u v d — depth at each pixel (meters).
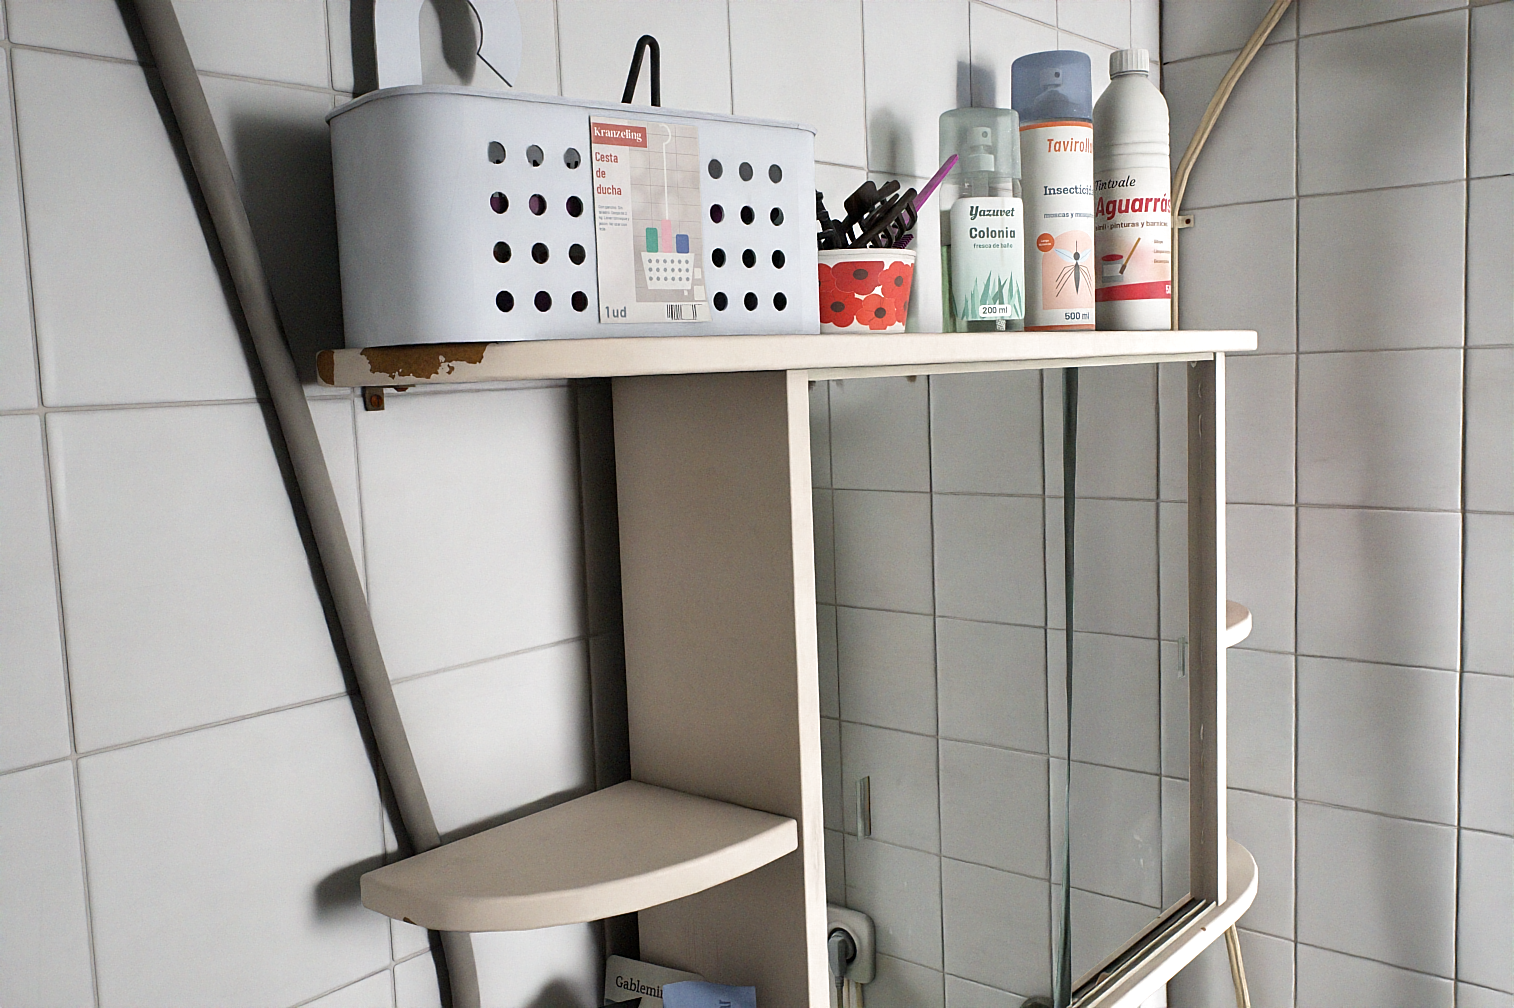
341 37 0.678
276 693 0.664
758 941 0.767
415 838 0.713
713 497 0.754
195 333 0.626
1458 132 1.226
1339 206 1.299
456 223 0.593
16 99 0.564
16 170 0.566
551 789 0.802
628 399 0.790
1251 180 1.351
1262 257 1.351
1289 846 1.395
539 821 0.748
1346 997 1.373
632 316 0.651
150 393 0.611
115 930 0.608
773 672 0.738
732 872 0.697
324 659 0.683
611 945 0.845
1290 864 1.396
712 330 0.682
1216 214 1.377
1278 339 1.350
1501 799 1.260
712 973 0.794
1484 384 1.233
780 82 0.938
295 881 0.676
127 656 0.607
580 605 0.814
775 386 0.717
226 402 0.640
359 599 0.678
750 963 0.773
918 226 1.073
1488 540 1.245
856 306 0.819
